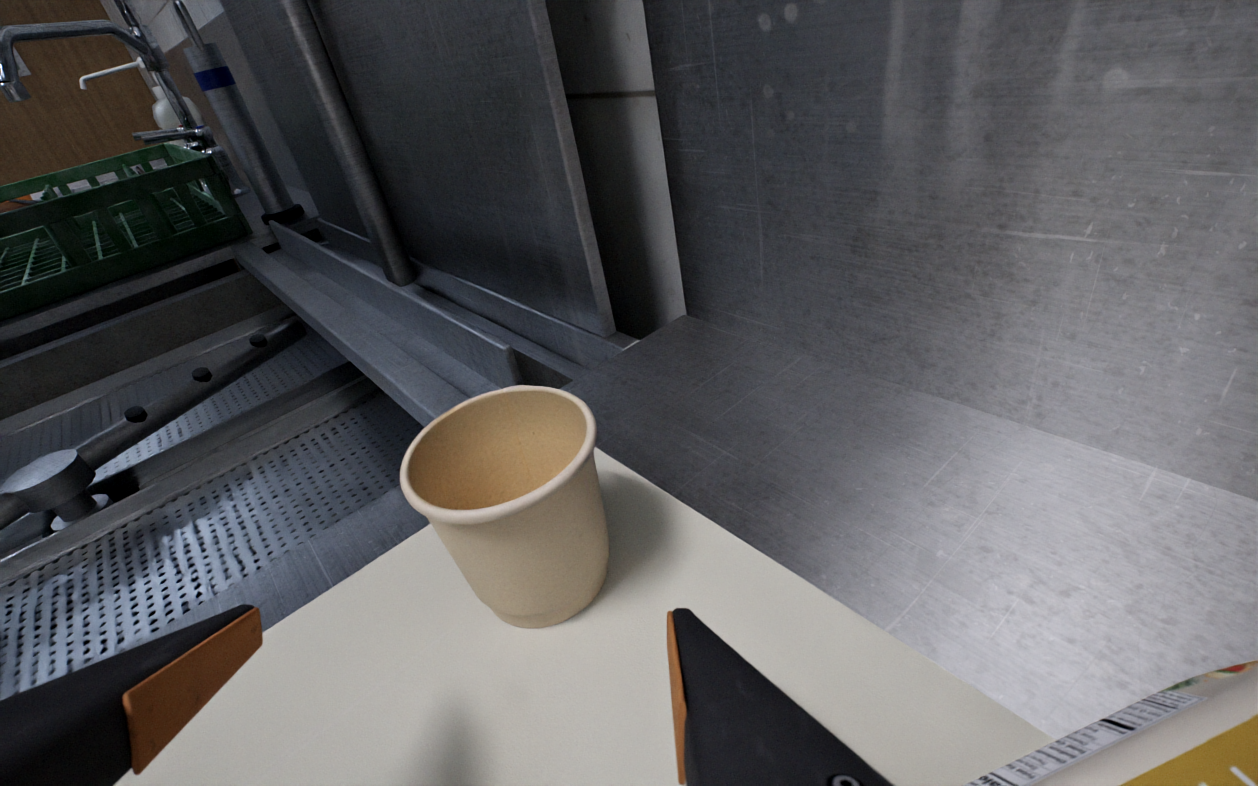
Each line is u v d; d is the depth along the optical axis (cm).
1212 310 17.6
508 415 21.4
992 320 22.7
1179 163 16.7
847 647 17.5
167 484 48.2
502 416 21.4
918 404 26.0
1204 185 16.5
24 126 197.4
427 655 20.1
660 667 18.1
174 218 93.0
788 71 24.1
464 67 33.9
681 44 27.4
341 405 55.1
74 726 8.9
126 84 210.3
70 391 67.3
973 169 20.7
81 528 45.5
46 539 44.4
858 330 27.6
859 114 22.8
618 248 43.1
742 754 7.9
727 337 33.7
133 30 99.6
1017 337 22.3
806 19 22.6
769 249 29.3
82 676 10.0
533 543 17.4
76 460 45.6
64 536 45.0
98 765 9.2
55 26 85.3
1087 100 17.5
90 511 47.1
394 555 24.3
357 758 17.6
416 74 38.7
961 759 14.7
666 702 17.2
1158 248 17.9
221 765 18.2
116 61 206.9
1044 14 17.3
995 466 22.3
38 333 72.0
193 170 73.0
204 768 18.3
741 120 26.9
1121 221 18.3
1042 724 15.1
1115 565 18.2
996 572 18.8
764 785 7.3
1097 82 17.1
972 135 20.2
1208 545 18.2
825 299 28.2
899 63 20.9
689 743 8.7
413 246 55.7
